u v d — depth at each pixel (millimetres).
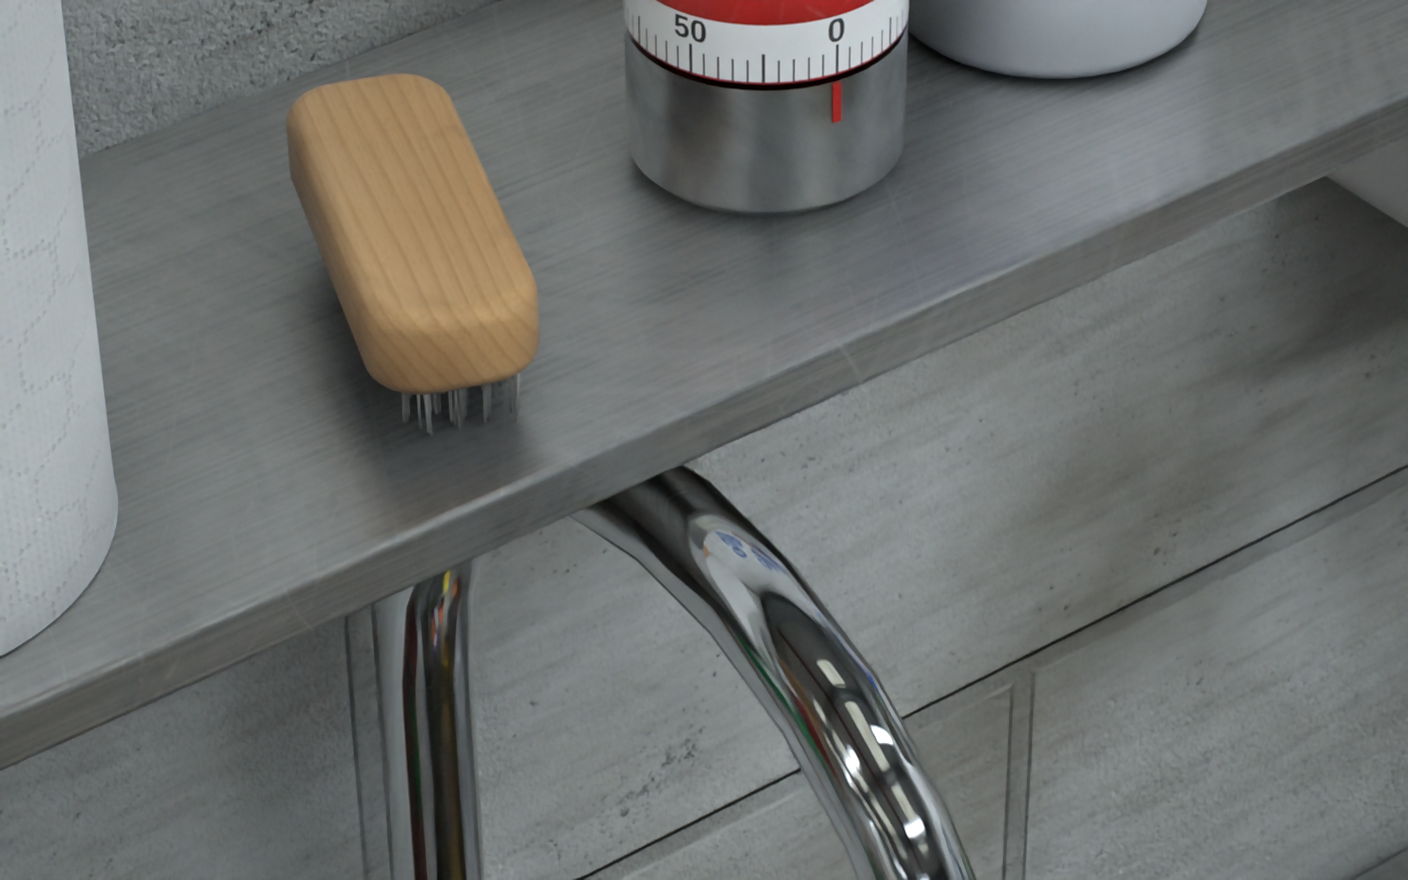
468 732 1021
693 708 1168
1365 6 986
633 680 1147
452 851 1038
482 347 836
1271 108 951
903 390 1156
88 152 944
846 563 1178
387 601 992
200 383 870
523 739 1131
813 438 1143
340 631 1068
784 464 1141
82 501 806
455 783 1026
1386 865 1425
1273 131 943
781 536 1155
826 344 879
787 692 850
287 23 960
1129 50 957
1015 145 940
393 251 848
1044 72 957
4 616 795
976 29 955
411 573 834
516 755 1133
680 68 899
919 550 1195
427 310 831
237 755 1067
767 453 1135
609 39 978
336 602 826
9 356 768
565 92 960
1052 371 1192
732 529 867
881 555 1186
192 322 888
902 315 888
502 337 836
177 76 948
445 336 832
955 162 934
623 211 920
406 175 870
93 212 922
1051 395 1197
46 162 762
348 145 880
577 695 1136
